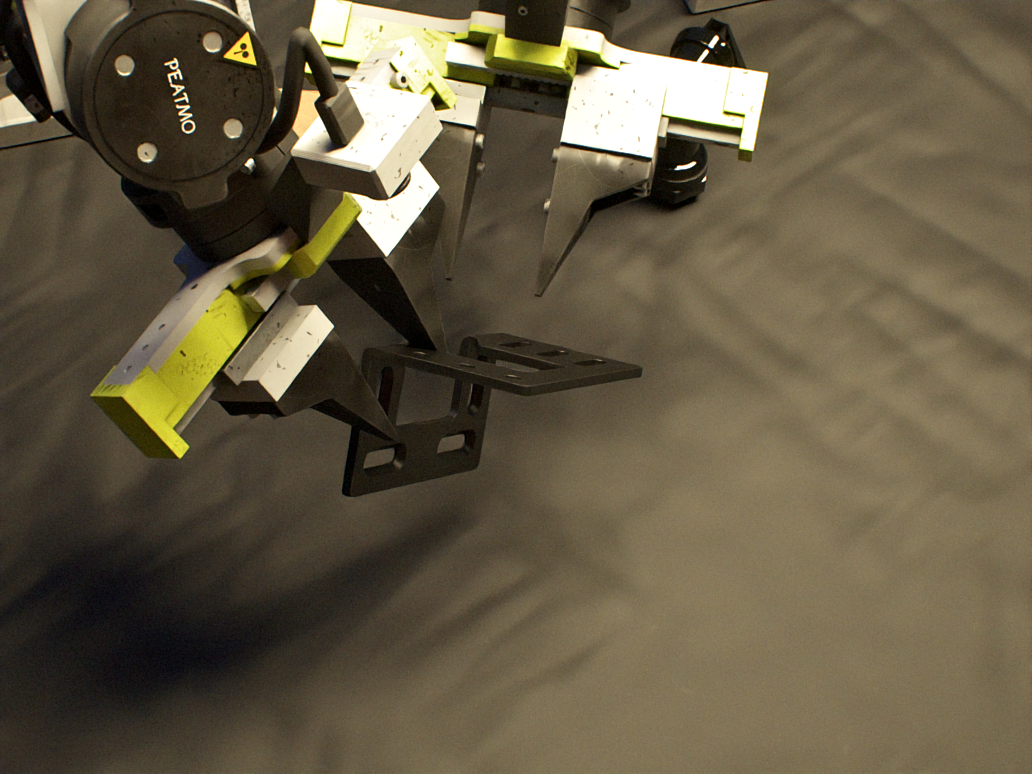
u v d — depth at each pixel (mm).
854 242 1062
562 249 890
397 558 943
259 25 1136
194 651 912
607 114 883
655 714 902
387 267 825
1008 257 1059
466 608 929
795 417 997
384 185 712
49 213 1054
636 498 966
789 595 939
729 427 992
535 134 1097
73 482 960
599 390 1002
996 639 930
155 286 1029
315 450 976
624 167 882
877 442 990
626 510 962
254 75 698
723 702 906
